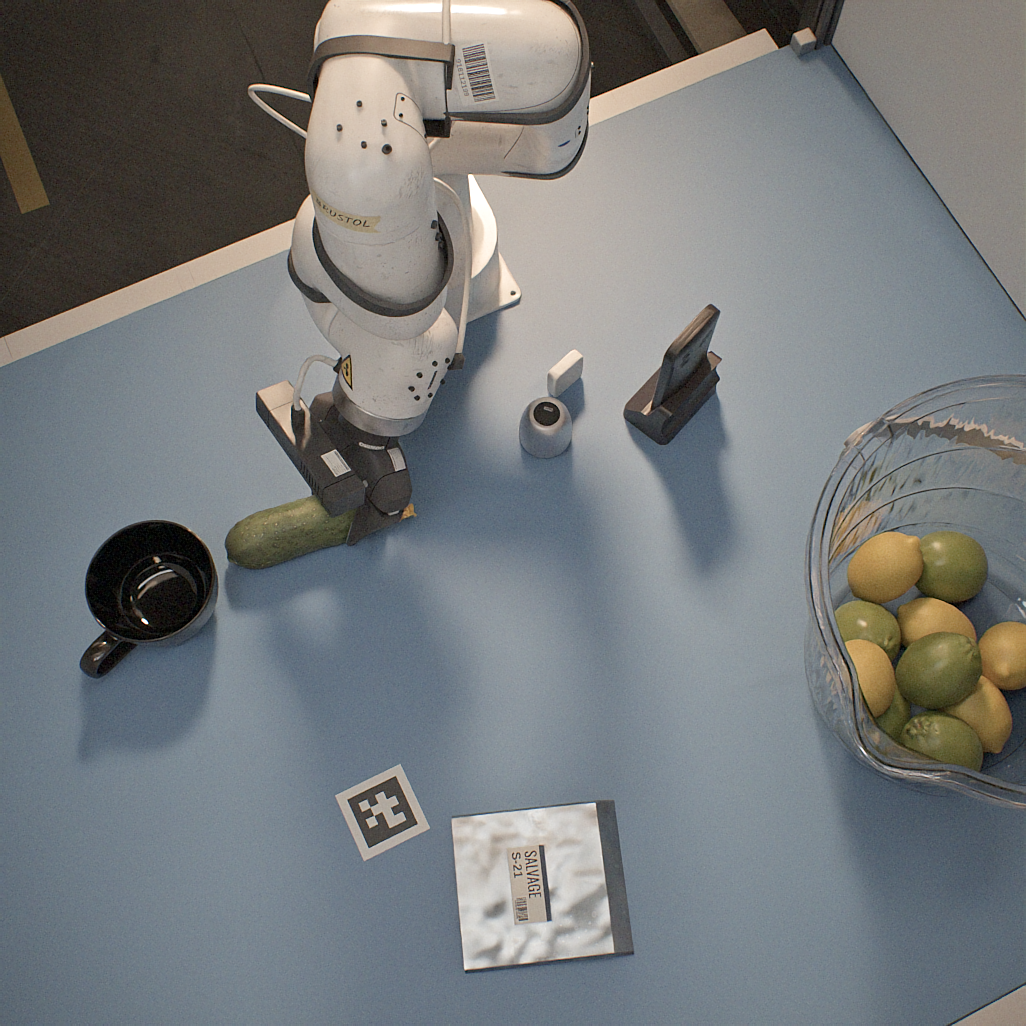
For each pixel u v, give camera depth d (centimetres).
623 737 113.8
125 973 107.3
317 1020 106.0
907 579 110.9
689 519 120.8
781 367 126.2
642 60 234.9
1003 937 107.9
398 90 81.8
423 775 112.8
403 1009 106.2
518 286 129.5
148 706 115.0
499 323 128.1
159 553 117.8
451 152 104.5
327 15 84.2
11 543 120.4
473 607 118.0
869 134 135.5
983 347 126.9
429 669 116.0
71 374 126.4
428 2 83.9
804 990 106.5
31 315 217.5
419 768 113.0
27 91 233.3
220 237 222.5
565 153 98.5
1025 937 107.9
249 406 125.1
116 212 224.4
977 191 126.2
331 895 109.3
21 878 110.0
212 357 126.9
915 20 123.6
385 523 111.1
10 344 127.9
